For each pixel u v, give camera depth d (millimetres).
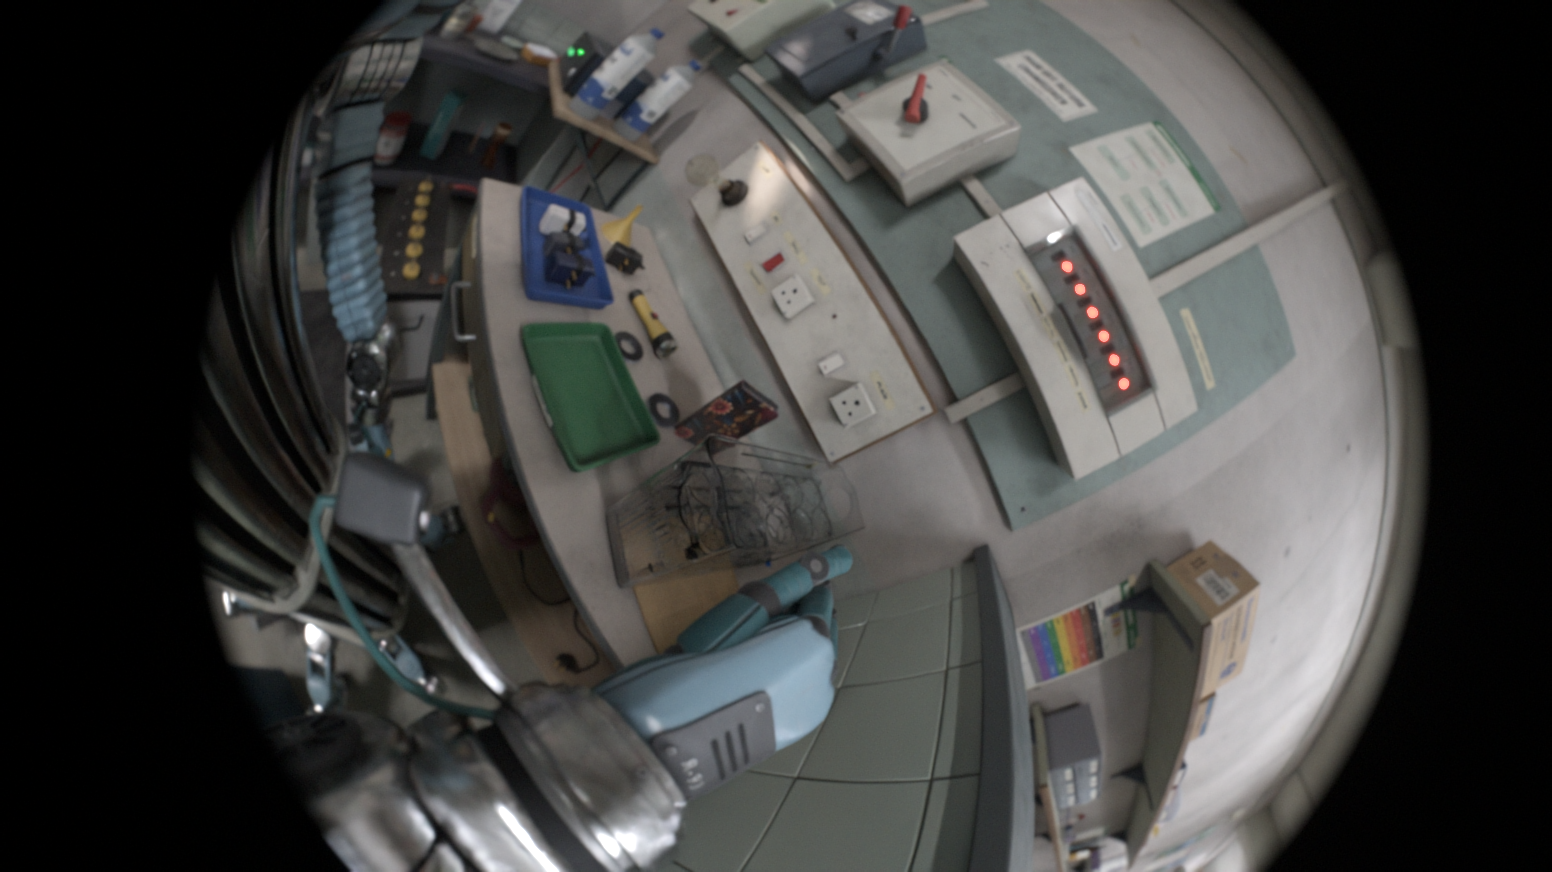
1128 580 443
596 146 680
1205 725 226
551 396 342
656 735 64
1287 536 237
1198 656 233
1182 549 387
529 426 306
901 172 384
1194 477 365
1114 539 450
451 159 485
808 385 559
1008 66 304
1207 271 270
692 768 65
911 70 378
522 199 332
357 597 158
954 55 335
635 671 80
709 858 168
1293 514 227
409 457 555
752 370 652
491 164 640
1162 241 302
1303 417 197
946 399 531
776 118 498
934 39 332
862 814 192
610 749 51
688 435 515
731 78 501
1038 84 297
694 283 664
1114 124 264
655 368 530
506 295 314
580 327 393
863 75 406
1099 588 471
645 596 347
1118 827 442
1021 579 531
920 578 602
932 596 520
